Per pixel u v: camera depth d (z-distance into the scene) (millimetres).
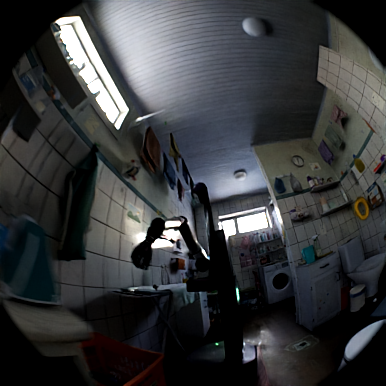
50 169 443
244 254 3126
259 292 2431
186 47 942
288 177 1843
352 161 1174
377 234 713
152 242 657
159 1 366
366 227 962
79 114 632
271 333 982
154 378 175
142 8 405
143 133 1652
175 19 619
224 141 2172
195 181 3009
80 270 511
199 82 1338
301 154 1971
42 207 379
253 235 3297
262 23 572
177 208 2520
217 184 3184
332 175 1649
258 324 1371
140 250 585
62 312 91
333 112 1119
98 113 830
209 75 1266
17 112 135
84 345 233
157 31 720
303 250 1145
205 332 1221
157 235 676
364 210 1021
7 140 147
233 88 1416
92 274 582
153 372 197
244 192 3609
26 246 79
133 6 344
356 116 815
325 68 772
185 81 1311
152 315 954
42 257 105
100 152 807
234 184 3250
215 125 1902
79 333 71
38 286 75
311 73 1026
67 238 442
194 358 554
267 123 1879
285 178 1848
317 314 701
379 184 694
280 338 794
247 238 3196
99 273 636
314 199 1585
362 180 1026
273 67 1105
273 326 1149
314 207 1537
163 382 199
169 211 2103
